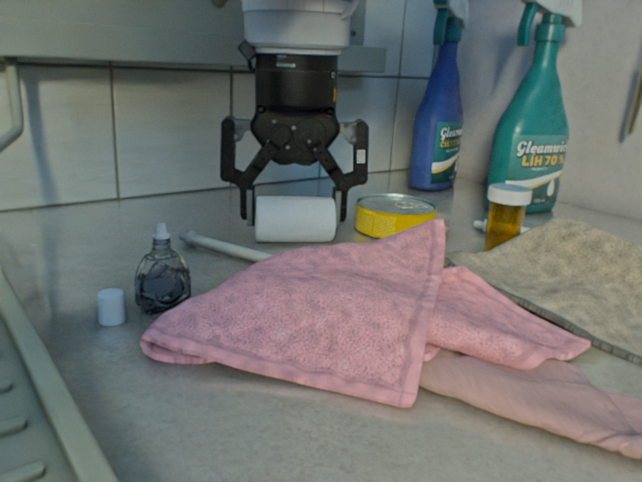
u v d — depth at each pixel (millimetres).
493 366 307
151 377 299
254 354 307
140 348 328
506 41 803
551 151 671
